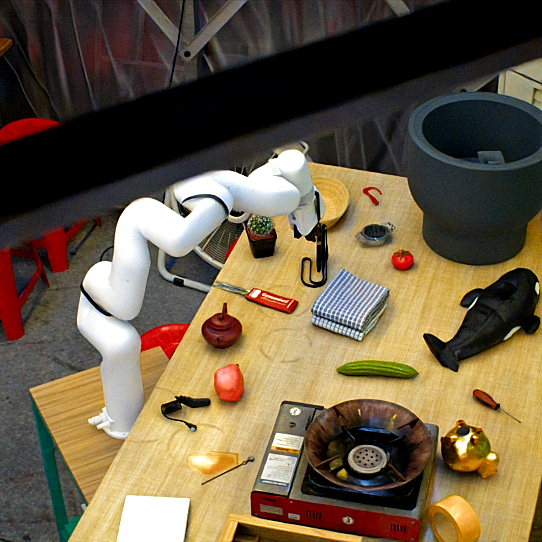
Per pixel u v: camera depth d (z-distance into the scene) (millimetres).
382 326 3147
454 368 3006
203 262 4610
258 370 3025
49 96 5626
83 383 3133
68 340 4271
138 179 252
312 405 2794
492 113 3390
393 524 2551
